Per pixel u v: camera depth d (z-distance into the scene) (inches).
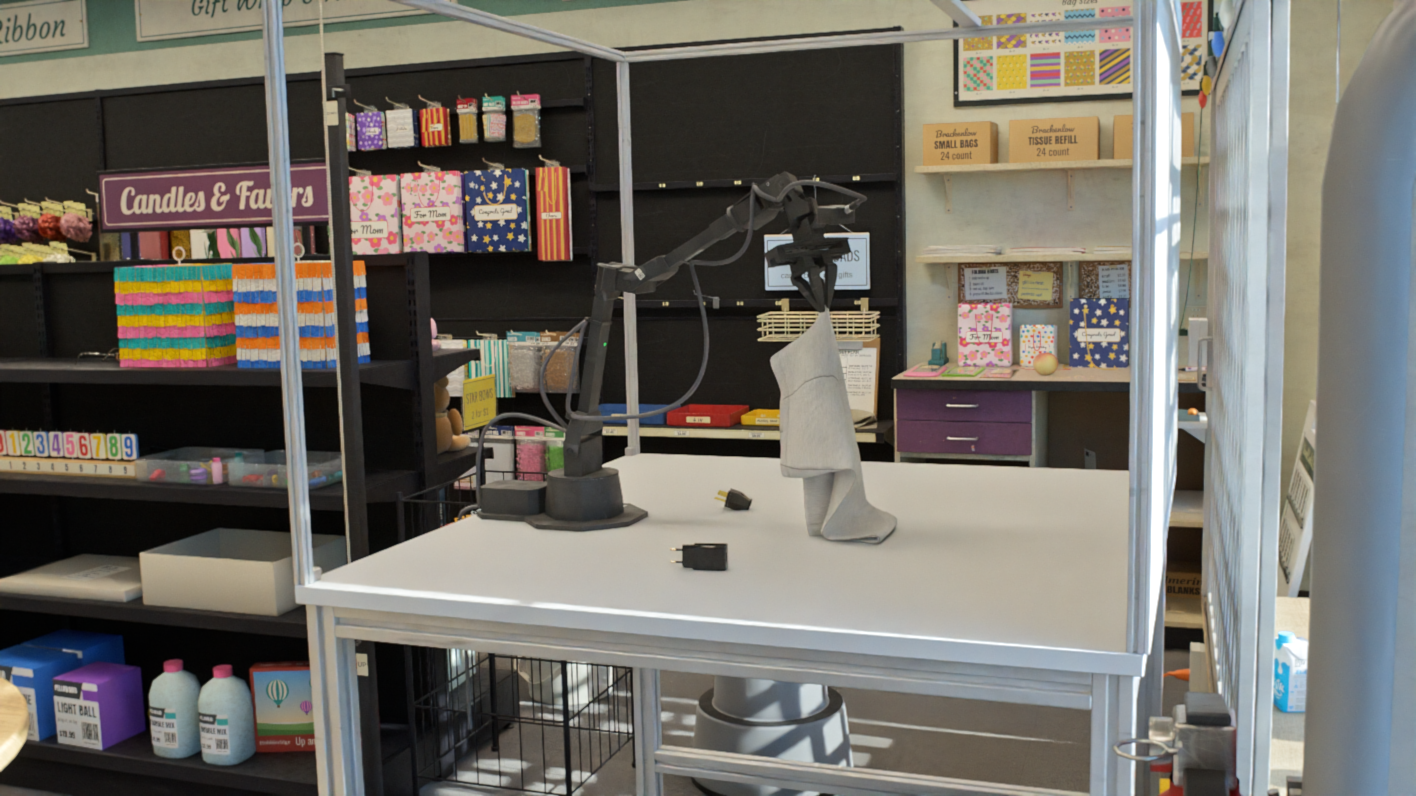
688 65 202.65
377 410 135.49
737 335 205.17
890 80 193.14
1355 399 21.75
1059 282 191.34
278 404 139.31
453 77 215.57
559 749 145.38
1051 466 194.86
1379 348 21.55
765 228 201.76
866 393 197.23
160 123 235.17
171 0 234.61
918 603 69.37
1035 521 88.18
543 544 85.02
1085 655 60.87
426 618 73.65
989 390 175.55
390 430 135.27
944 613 67.42
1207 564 133.67
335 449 137.67
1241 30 81.57
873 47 193.36
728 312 205.21
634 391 118.88
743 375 205.61
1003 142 192.09
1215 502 117.78
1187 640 173.90
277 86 72.63
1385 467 21.78
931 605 68.93
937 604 69.09
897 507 93.85
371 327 134.58
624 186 117.09
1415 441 23.47
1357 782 22.41
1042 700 62.21
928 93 194.70
